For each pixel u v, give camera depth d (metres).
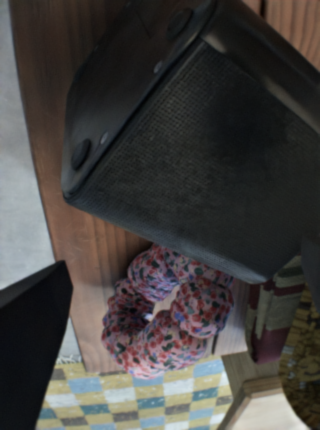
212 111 0.127
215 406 1.810
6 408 0.074
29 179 0.870
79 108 0.181
